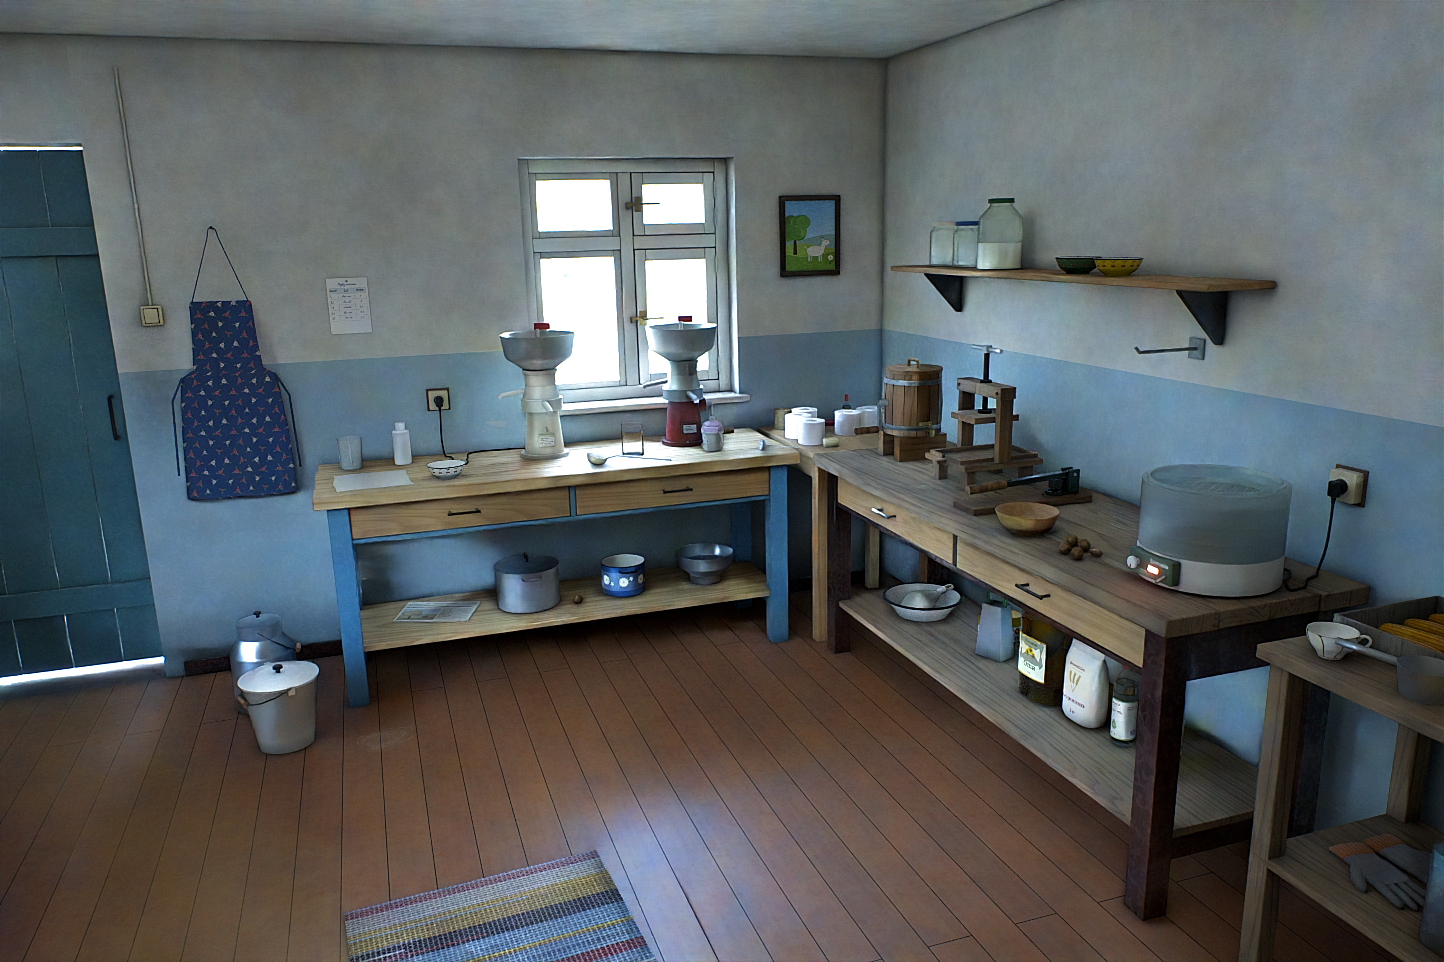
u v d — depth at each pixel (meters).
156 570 4.059
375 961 2.498
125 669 4.246
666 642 4.393
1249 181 2.786
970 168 4.020
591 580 4.500
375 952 2.529
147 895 2.779
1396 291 2.423
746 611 4.724
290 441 4.063
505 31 3.724
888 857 2.869
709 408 4.641
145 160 3.752
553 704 3.843
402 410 4.223
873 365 4.854
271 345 4.016
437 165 4.067
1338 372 2.588
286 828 3.079
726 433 4.449
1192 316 3.023
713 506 4.750
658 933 2.582
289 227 3.948
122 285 3.814
